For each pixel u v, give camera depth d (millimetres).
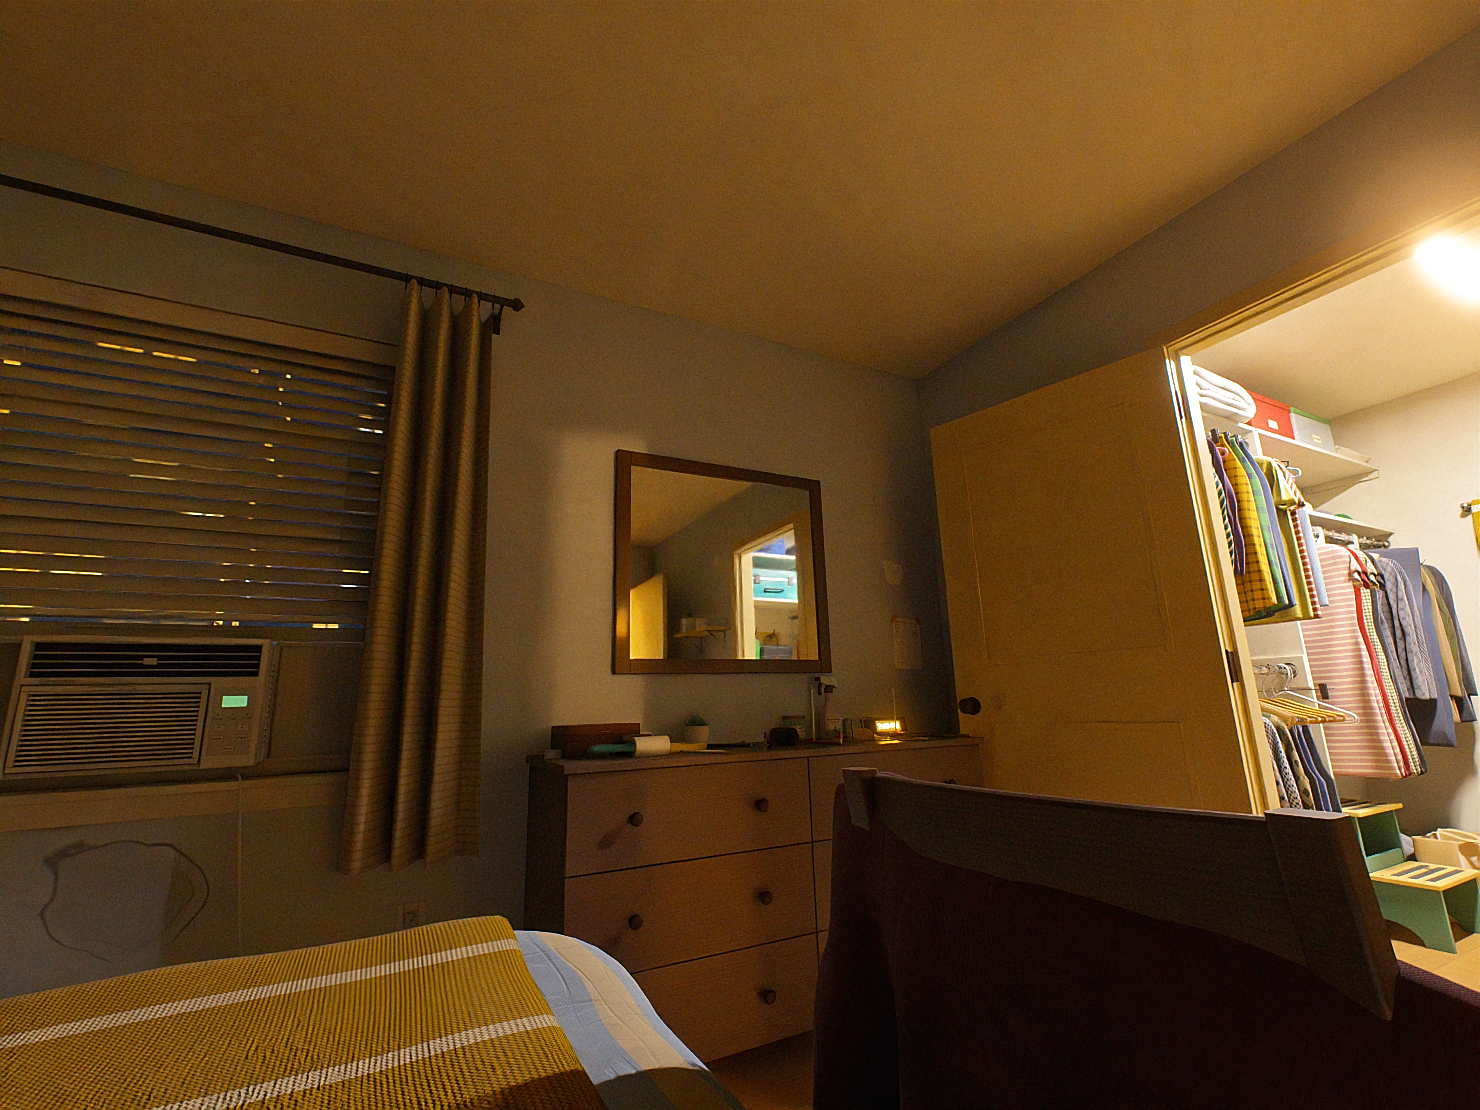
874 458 2919
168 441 1778
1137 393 2128
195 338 1860
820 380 2868
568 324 2362
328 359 2018
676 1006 1585
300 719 1834
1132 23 1515
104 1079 558
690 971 1617
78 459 1689
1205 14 1500
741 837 1752
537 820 1826
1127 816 402
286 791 1696
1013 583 2347
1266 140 1849
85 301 1731
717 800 1743
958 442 2581
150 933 1533
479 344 2123
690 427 2509
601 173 1890
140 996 702
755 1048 1870
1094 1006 395
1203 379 2798
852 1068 563
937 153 1858
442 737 1722
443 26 1474
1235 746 1826
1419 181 1616
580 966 806
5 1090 546
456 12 1446
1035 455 2349
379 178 1883
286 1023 650
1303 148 1836
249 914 1621
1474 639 3208
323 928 1682
